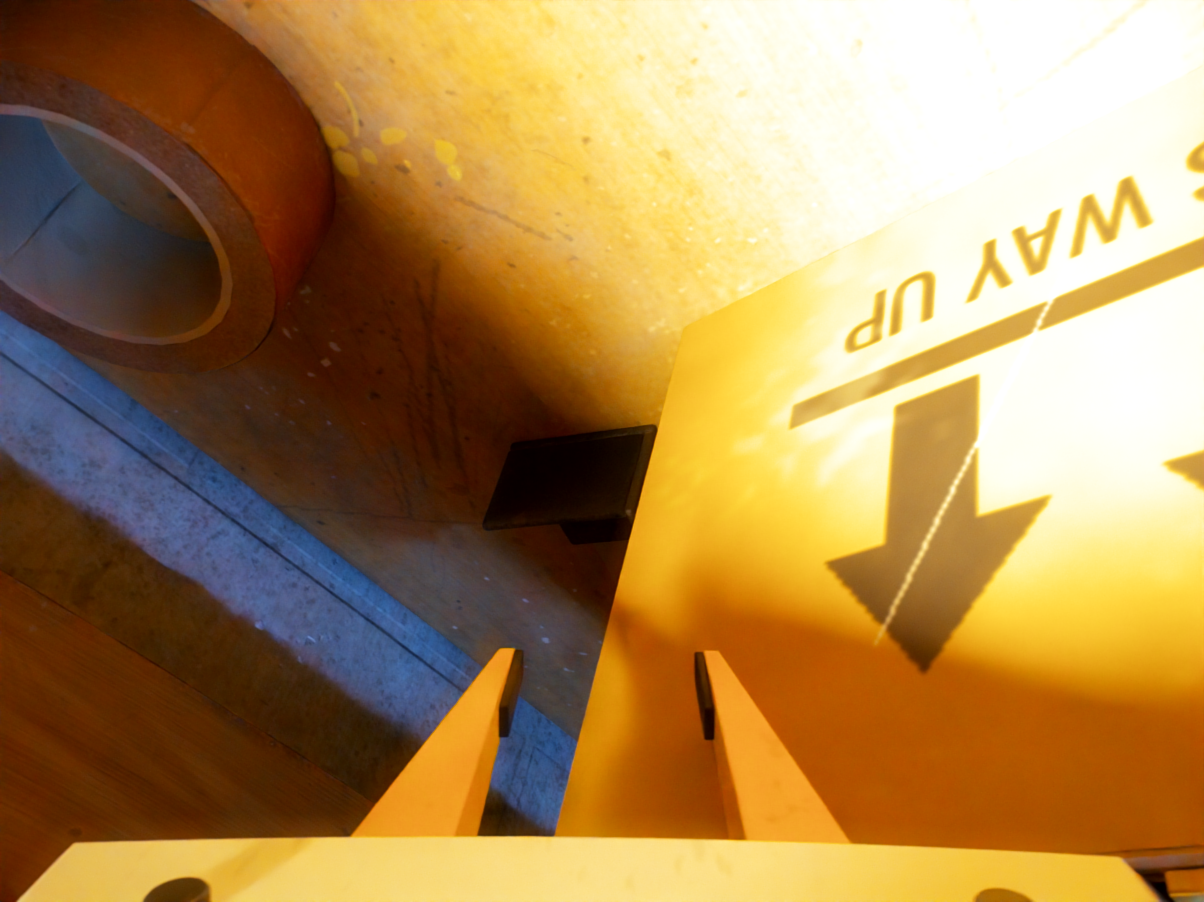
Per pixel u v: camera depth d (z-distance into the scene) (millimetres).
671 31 309
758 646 262
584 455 422
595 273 374
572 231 364
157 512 493
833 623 250
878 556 254
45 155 381
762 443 310
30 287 368
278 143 337
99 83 304
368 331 417
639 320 385
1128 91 297
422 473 473
